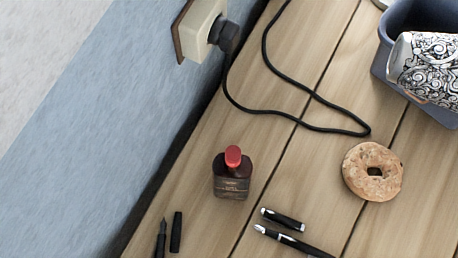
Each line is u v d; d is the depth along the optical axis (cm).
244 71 83.3
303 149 78.4
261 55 84.3
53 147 43.3
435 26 76.8
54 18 34.7
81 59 40.8
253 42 85.2
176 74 65.9
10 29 31.0
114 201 66.2
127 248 73.5
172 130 76.8
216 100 81.5
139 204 78.8
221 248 73.4
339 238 73.6
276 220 73.5
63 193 49.8
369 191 73.0
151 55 54.6
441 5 73.4
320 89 82.0
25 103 36.2
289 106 81.0
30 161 40.8
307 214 74.9
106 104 49.5
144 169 72.4
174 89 68.1
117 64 47.6
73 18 36.9
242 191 70.0
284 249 73.2
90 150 51.1
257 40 85.3
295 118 79.3
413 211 74.9
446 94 45.6
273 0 88.0
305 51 84.4
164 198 76.0
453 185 76.2
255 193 76.1
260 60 84.0
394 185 73.5
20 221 44.0
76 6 36.6
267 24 86.4
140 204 79.4
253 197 75.9
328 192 76.0
